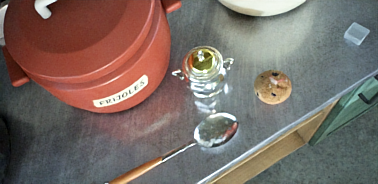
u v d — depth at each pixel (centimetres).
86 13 59.3
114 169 72.1
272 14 77.2
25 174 75.1
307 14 78.0
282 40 76.6
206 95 73.6
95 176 72.3
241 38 78.5
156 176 70.1
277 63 74.8
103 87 60.7
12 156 77.2
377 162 147.6
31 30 60.1
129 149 73.2
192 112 73.9
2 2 84.1
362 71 71.0
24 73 65.7
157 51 64.7
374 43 72.8
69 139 76.4
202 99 74.6
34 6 62.0
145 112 75.7
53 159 75.3
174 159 70.8
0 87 84.7
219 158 69.3
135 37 57.5
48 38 58.8
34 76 62.4
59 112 79.3
